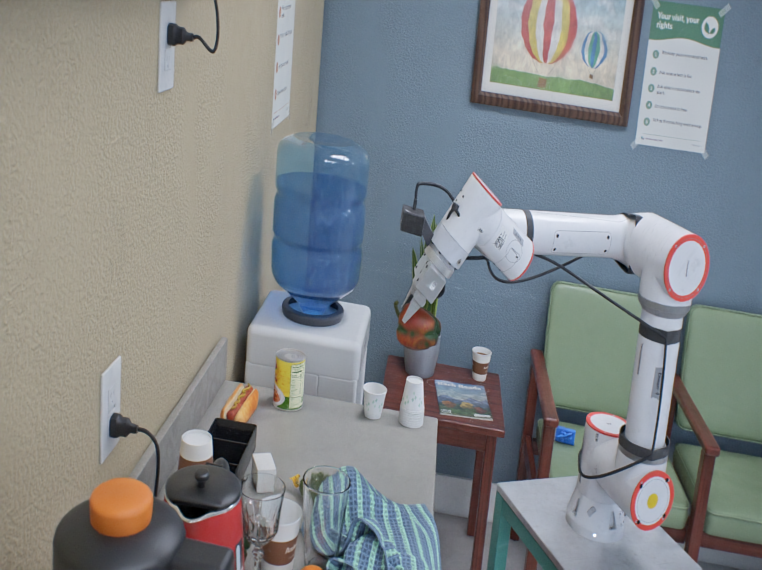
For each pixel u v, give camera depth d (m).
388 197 3.562
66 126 1.197
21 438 1.152
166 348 1.766
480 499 3.215
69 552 0.936
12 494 1.142
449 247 1.725
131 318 1.538
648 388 1.913
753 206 3.440
